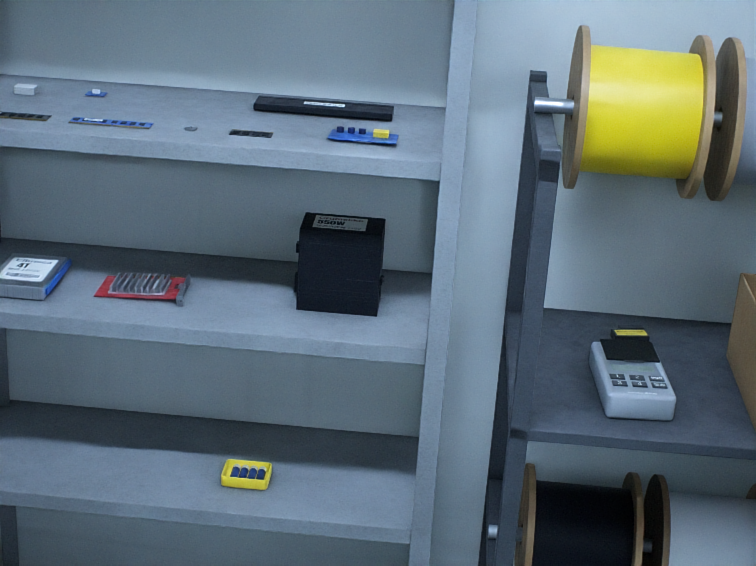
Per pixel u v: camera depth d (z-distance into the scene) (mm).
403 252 2498
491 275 2502
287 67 2381
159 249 2532
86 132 2105
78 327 2221
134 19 2369
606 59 2040
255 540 2763
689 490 2644
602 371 2164
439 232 2106
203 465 2480
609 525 2324
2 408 2633
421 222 2473
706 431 2086
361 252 2254
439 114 2331
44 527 2791
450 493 2686
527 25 2322
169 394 2649
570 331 2412
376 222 2297
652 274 2478
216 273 2434
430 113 2333
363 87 2385
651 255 2464
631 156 2049
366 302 2288
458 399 2605
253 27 2359
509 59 2346
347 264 2264
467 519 2706
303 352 2207
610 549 2313
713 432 2084
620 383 2116
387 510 2375
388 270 2498
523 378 2025
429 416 2230
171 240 2524
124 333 2218
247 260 2502
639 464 2630
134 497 2363
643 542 2399
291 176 2458
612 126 2021
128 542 2789
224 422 2638
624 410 2097
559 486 2393
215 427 2617
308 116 2268
